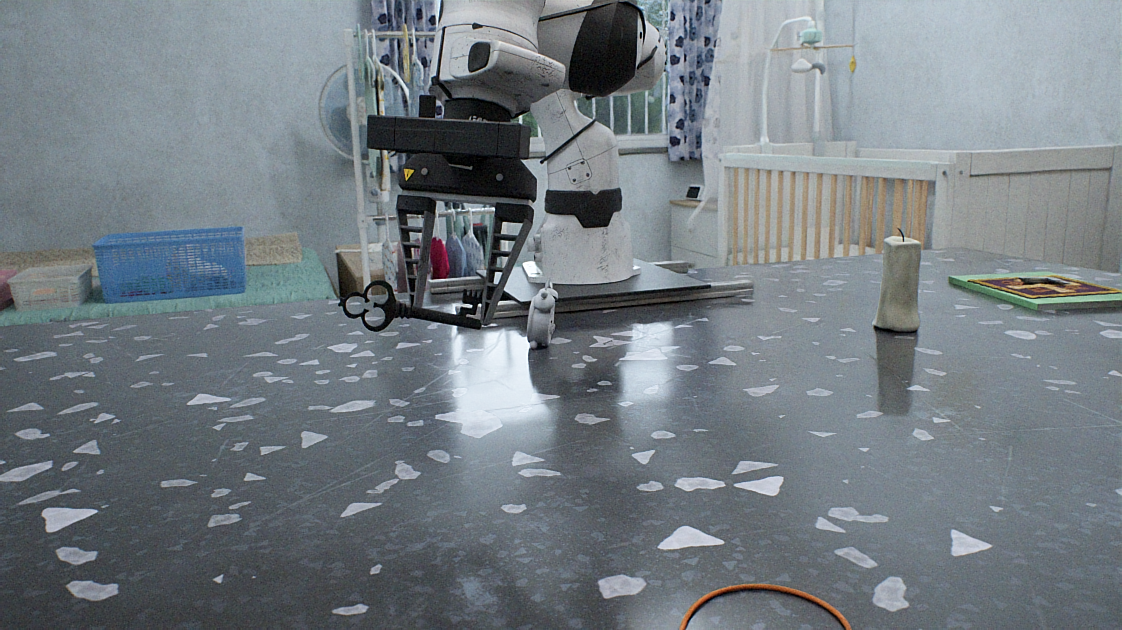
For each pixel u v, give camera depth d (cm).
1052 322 111.3
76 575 53.7
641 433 75.6
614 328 114.8
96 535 59.1
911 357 97.0
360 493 64.7
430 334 114.3
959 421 76.3
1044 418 76.5
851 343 103.7
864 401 82.4
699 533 56.9
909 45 347.0
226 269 292.9
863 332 108.9
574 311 126.0
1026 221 248.8
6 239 385.3
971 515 58.4
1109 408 78.6
